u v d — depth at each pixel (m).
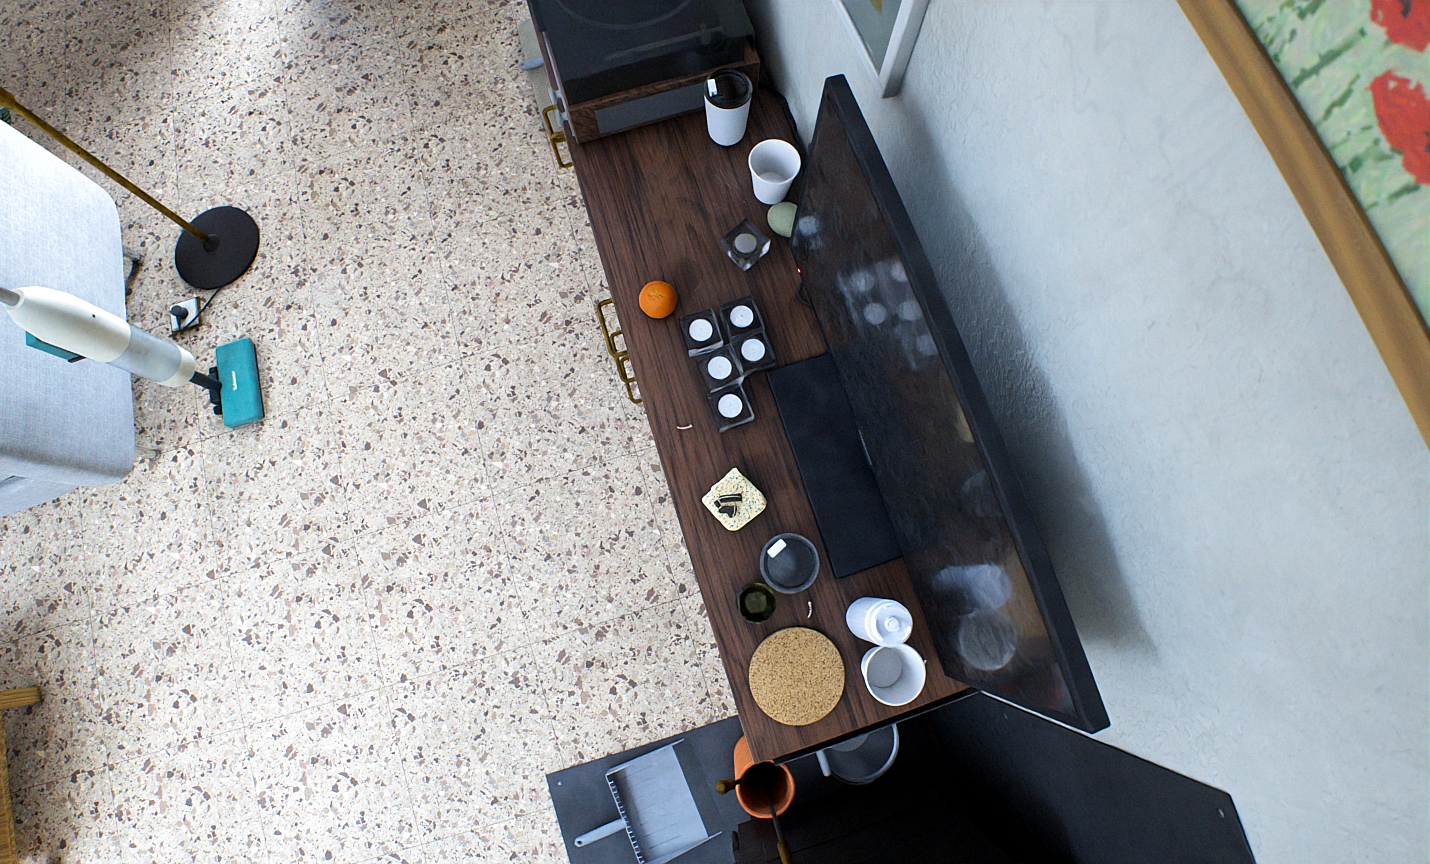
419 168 2.119
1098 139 0.550
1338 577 0.436
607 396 1.938
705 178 1.301
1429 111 0.292
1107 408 0.650
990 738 1.250
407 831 1.651
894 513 1.040
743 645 1.095
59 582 1.793
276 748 1.695
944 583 0.902
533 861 1.638
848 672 1.084
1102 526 0.713
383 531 1.841
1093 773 0.871
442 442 1.903
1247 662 0.544
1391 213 0.324
